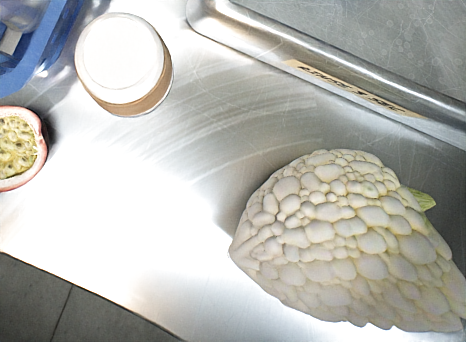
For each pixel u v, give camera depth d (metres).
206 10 0.225
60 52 0.270
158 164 0.266
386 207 0.198
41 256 0.248
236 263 0.223
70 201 0.256
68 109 0.268
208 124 0.275
